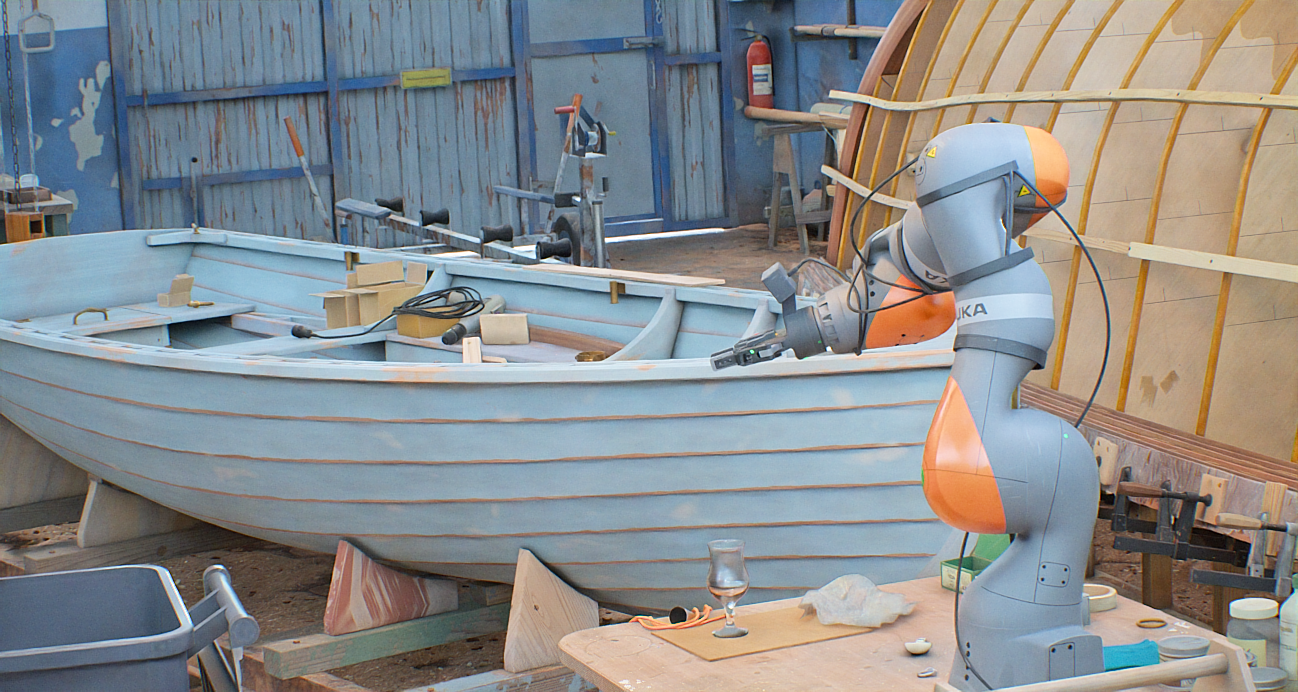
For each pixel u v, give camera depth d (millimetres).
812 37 16361
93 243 9010
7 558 7968
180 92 15822
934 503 3771
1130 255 6567
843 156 10384
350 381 6159
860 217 10079
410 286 8368
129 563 7783
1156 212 6579
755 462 5644
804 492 5629
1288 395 6286
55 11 15602
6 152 15599
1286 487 5676
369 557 6643
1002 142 3793
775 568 5815
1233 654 3426
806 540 5704
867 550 5632
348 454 6318
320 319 8679
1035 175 3797
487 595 6832
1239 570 6860
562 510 6022
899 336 4155
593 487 5909
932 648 4332
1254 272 5979
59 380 7186
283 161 16131
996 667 3761
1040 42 7877
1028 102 7662
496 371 5825
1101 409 6667
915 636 4410
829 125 15566
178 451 6843
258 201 16118
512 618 6205
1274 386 6266
